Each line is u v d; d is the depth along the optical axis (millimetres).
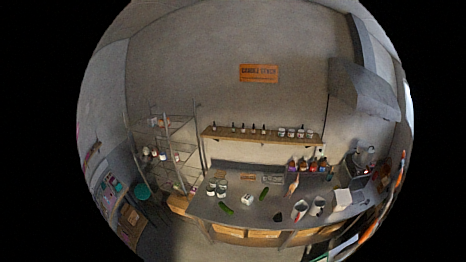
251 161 1417
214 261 977
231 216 918
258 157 1387
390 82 739
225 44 1051
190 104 1302
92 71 397
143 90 1340
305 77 1047
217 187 1206
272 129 1259
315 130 1192
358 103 575
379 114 549
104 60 675
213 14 943
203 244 1248
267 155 1362
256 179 1314
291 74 1061
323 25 818
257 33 976
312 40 911
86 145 481
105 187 707
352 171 952
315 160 1169
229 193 1146
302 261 847
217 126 1318
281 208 977
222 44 1054
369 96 547
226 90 1199
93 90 623
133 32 955
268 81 1108
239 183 1265
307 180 1251
